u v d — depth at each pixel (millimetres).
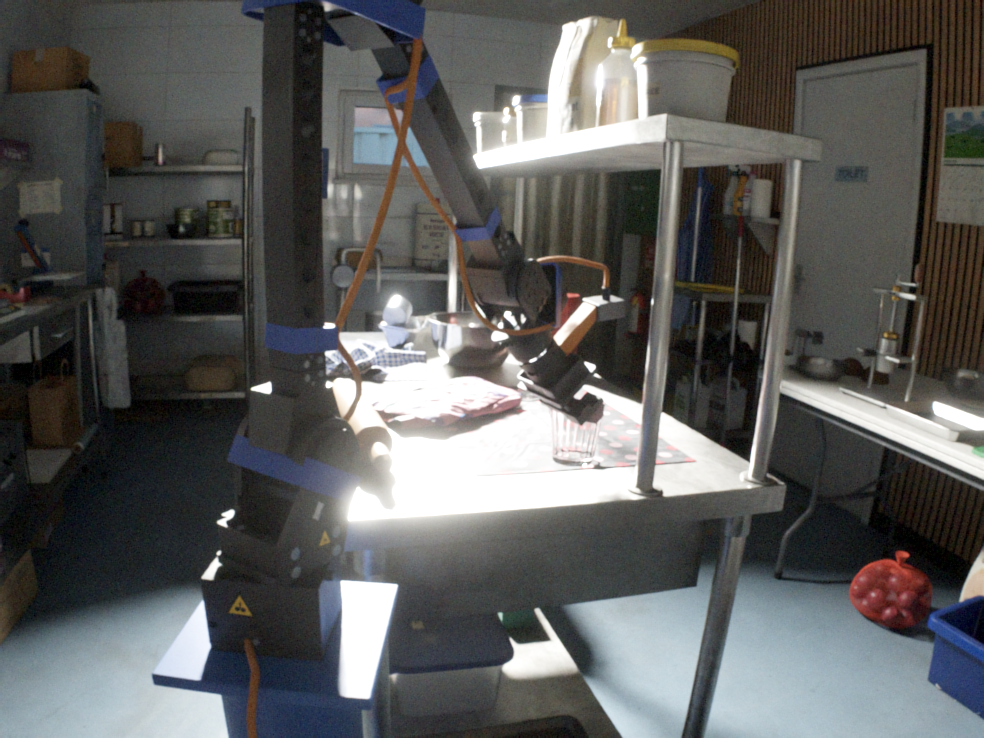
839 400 2116
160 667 508
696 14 3971
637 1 3834
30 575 2024
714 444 1108
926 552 2643
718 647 1022
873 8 2732
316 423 548
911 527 2746
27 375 3007
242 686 500
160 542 2536
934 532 2608
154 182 4073
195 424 3958
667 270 834
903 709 1733
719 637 1018
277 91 484
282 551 512
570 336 932
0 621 1780
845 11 2905
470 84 4467
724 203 3771
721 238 4076
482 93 4504
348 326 4646
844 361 2524
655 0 3779
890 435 1880
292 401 536
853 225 3032
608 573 991
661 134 788
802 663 1984
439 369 1534
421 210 4428
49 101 2809
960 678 1728
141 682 1731
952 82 2385
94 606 2056
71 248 3012
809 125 3261
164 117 3991
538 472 957
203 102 4037
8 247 2915
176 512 2806
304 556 536
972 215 2371
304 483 529
